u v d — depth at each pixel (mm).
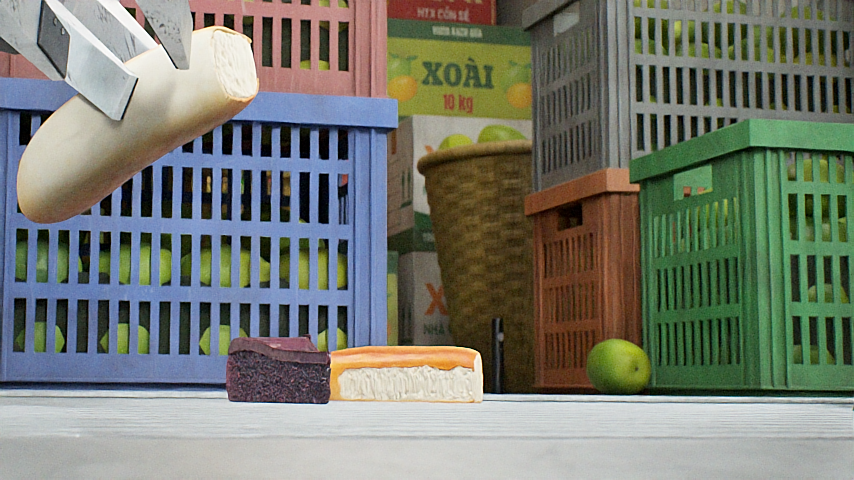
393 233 3623
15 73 1648
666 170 2055
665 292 2078
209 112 702
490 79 3921
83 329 1650
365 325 1704
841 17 2393
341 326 1716
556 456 385
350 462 366
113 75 702
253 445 380
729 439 440
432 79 3882
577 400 1310
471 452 384
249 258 1708
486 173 2907
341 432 421
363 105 1722
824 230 1867
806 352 1825
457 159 2951
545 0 2534
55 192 743
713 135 1922
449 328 3430
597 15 2335
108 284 1663
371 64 1736
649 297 2109
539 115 2573
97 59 706
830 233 1855
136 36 770
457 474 358
